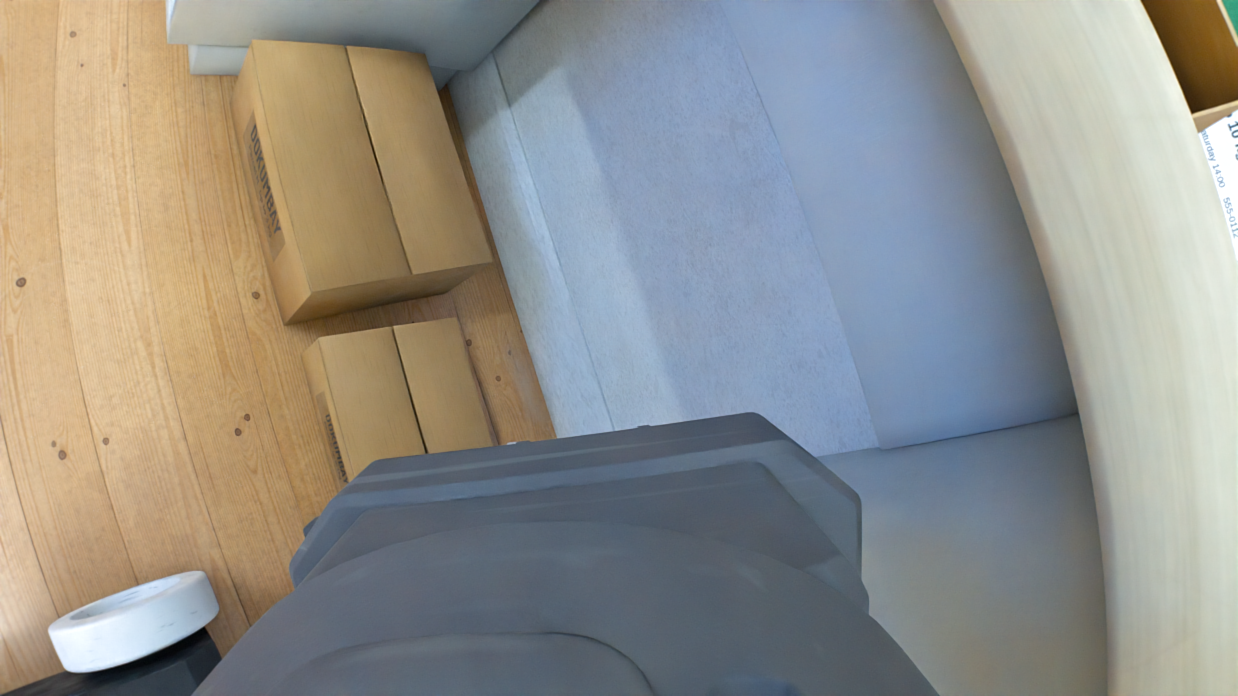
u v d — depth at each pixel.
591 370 0.995
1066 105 0.068
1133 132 0.062
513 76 0.999
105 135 0.639
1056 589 0.258
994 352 0.539
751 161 0.730
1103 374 0.071
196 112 0.744
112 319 0.614
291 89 0.705
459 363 0.861
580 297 0.990
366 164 0.764
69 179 0.595
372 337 0.773
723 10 0.666
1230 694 0.057
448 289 0.963
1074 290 0.072
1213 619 0.060
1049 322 0.497
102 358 0.596
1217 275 0.057
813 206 0.645
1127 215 0.065
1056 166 0.071
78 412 0.560
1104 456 0.072
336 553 0.085
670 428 0.124
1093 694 0.172
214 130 0.761
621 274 0.918
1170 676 0.064
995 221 0.516
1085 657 0.196
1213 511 0.060
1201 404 0.061
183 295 0.688
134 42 0.682
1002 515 0.370
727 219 0.771
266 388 0.742
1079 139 0.068
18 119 0.544
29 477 0.495
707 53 0.738
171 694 0.406
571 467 0.107
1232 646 0.057
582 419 1.020
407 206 0.795
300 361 0.785
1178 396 0.063
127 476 0.586
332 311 0.807
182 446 0.645
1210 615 0.060
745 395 0.805
